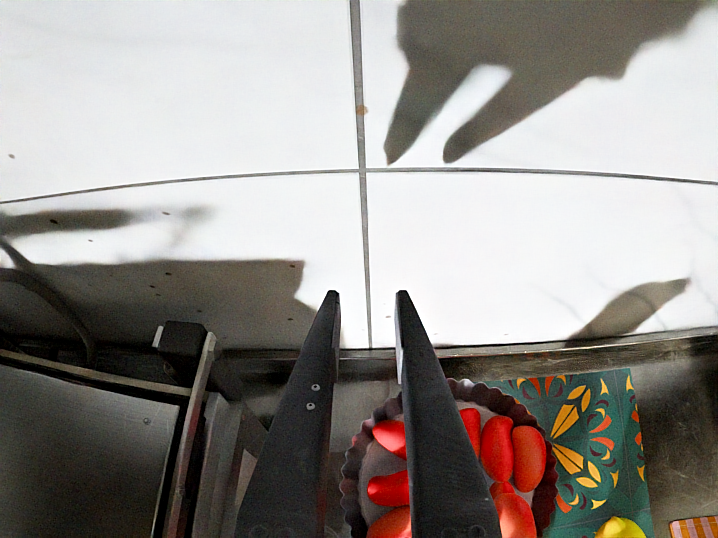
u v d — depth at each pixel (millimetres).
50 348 494
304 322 420
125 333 460
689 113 178
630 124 190
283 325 428
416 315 163
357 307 389
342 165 225
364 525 441
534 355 491
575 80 170
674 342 489
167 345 312
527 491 435
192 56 160
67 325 445
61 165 209
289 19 148
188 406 291
